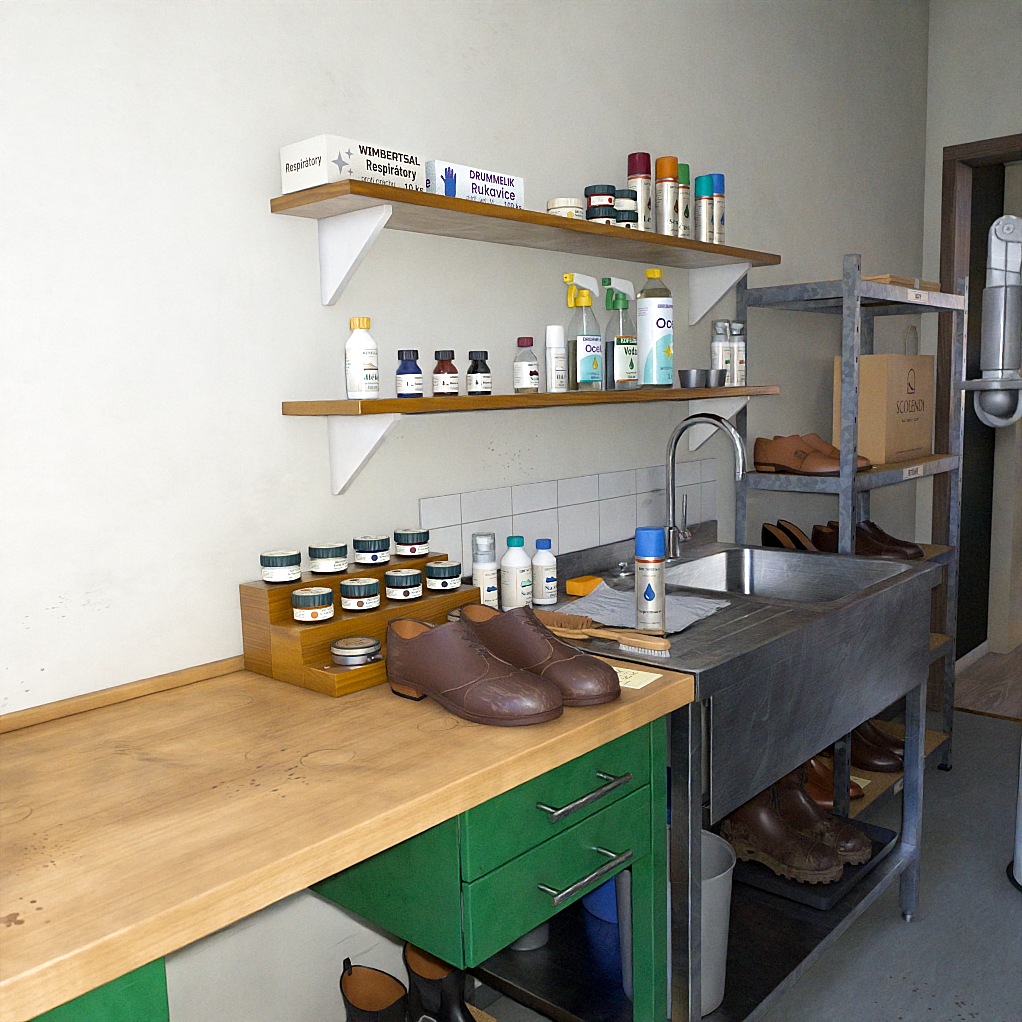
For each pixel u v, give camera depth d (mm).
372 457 1735
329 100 1612
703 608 1869
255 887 887
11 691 1298
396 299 1750
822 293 2478
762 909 2057
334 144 1435
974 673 4303
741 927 1991
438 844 1177
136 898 842
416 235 1775
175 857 916
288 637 1445
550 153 2035
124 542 1401
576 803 1226
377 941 1825
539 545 1945
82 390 1341
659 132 2325
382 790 1058
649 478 2381
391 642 1380
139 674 1433
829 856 2143
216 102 1460
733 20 2539
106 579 1385
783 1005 2050
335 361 1659
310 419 1629
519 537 1882
